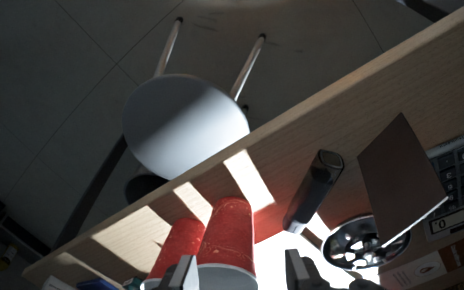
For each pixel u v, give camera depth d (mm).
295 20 949
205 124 688
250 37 1002
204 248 322
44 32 1042
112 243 489
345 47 981
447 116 284
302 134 319
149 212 424
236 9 949
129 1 958
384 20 904
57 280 632
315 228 407
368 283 109
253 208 394
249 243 333
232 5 942
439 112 282
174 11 970
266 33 987
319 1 901
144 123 704
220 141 712
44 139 1383
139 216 432
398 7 869
